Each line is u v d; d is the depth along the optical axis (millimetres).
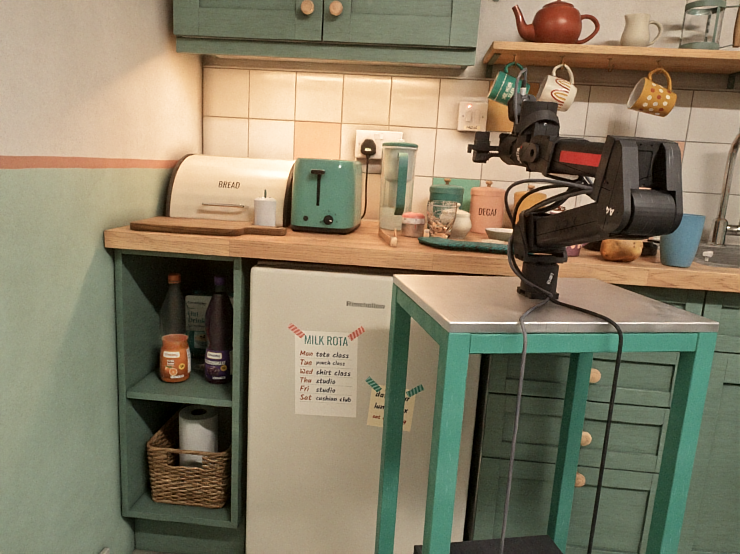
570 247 1286
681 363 902
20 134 996
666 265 1247
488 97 1568
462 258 1227
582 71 1710
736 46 1534
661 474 941
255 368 1339
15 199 996
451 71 1742
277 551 1427
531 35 1575
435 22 1421
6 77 953
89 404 1283
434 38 1429
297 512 1401
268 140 1822
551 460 1340
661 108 1516
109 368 1360
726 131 1699
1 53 938
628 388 1296
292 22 1451
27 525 1094
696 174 1729
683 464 912
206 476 1474
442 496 837
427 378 1307
